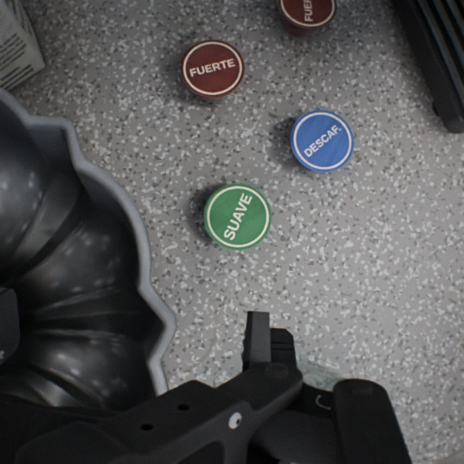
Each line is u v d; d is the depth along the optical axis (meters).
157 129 0.320
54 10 0.322
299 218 0.322
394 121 0.328
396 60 0.331
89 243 0.305
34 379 0.293
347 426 0.091
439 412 0.319
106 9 0.323
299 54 0.328
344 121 0.298
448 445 0.318
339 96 0.327
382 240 0.324
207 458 0.093
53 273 0.303
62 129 0.220
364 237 0.323
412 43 0.318
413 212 0.326
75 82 0.320
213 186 0.320
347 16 0.331
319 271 0.321
